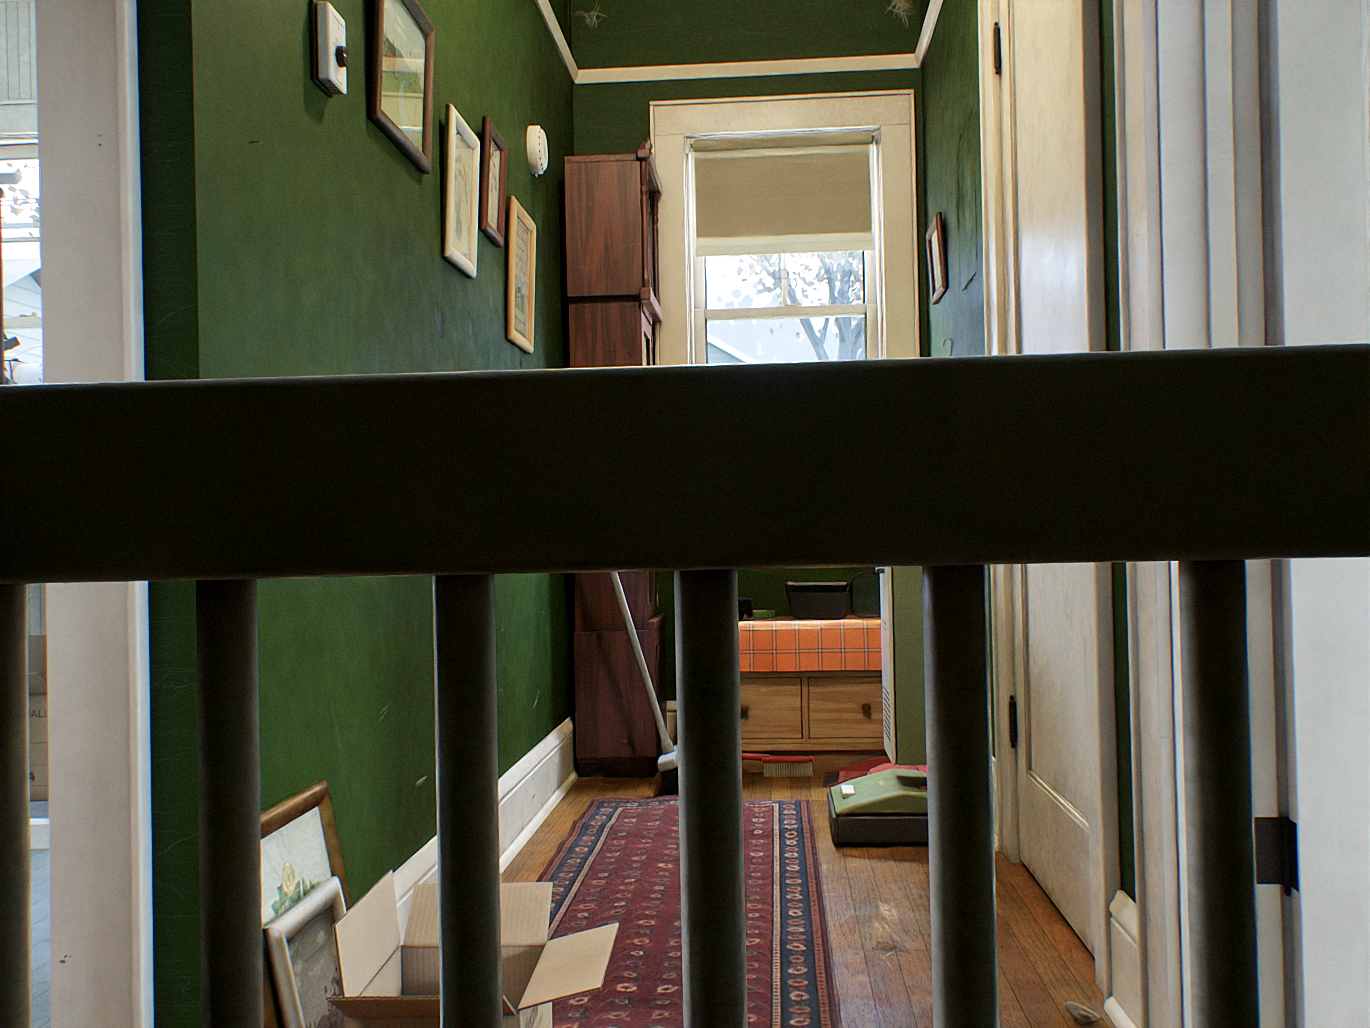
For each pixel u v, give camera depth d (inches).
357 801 84.88
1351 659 69.73
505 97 138.21
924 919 104.20
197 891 62.68
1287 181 70.31
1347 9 70.08
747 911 106.45
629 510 12.91
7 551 13.36
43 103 62.85
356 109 87.95
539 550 12.97
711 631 13.14
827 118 183.12
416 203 102.31
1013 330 117.74
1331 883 69.73
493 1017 13.40
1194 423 12.53
